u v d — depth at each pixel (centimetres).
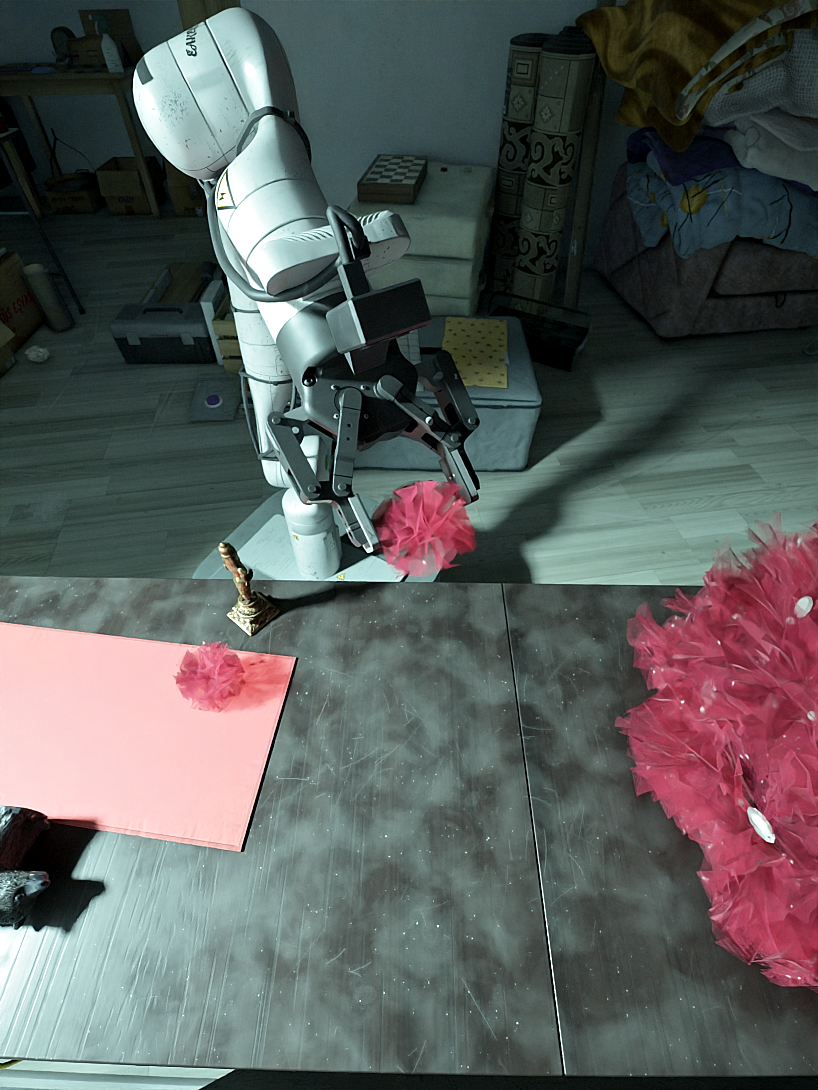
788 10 152.3
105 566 151.4
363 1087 63.6
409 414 34.9
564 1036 39.8
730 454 185.0
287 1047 39.3
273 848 48.2
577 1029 40.0
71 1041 39.4
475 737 55.1
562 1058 39.0
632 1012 40.7
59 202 344.7
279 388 77.3
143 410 201.7
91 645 61.8
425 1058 39.0
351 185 241.5
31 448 186.7
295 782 52.1
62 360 226.1
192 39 31.4
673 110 165.8
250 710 56.7
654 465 180.9
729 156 178.7
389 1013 40.7
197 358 221.0
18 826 45.1
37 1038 39.5
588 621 64.5
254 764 53.0
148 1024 40.1
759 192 179.4
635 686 58.8
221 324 200.8
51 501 169.0
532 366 167.8
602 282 278.4
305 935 44.0
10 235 325.3
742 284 213.0
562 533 160.1
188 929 44.2
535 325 225.6
